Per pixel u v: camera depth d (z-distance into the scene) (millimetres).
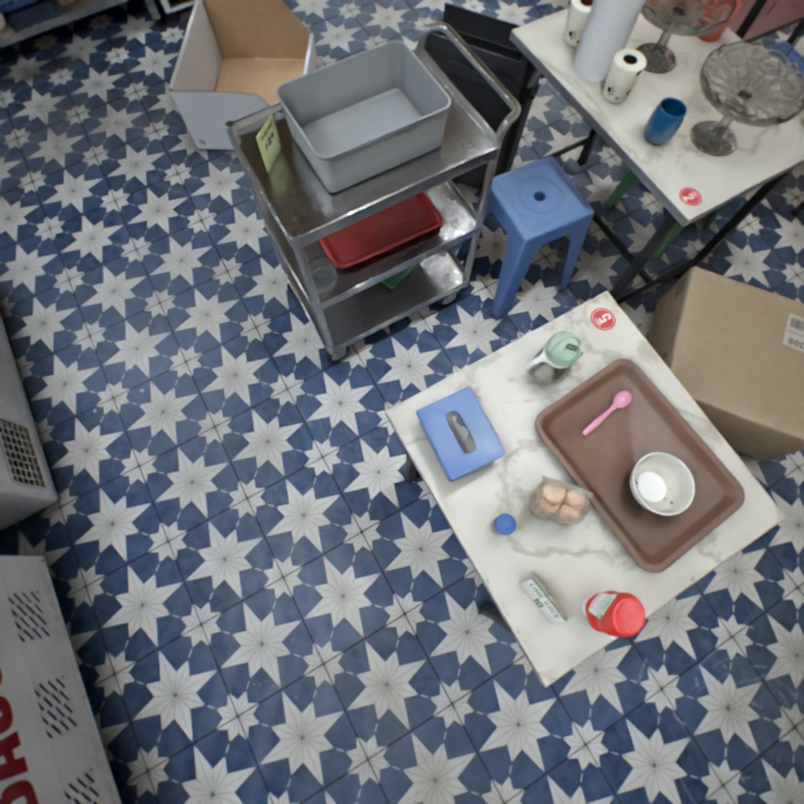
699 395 1553
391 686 1505
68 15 2271
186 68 2053
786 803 1398
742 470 989
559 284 1986
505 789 1415
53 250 2039
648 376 1058
